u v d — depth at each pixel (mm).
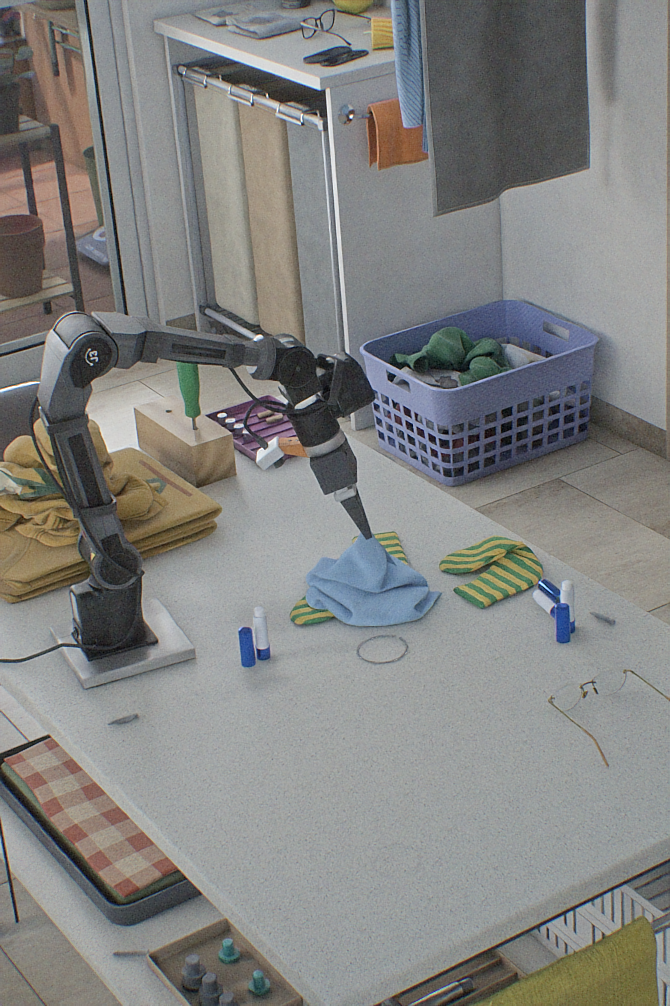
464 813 2179
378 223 4718
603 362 4730
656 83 4261
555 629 2482
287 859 2128
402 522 2809
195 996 2593
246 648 2473
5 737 3772
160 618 2581
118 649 2510
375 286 4779
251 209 5088
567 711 2346
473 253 4908
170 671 2492
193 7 5173
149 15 5112
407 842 2140
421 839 2143
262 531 2816
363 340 4816
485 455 4590
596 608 2555
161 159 5277
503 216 4903
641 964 2040
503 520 4419
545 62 4251
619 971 2026
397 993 1963
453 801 2201
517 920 2023
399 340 4779
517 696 2383
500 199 4892
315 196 4795
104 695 2452
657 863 2116
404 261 4800
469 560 2676
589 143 4429
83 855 2827
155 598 2630
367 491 2905
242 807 2219
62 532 2724
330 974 1957
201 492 2848
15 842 2930
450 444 4525
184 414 3031
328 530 2804
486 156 4248
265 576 2696
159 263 5386
